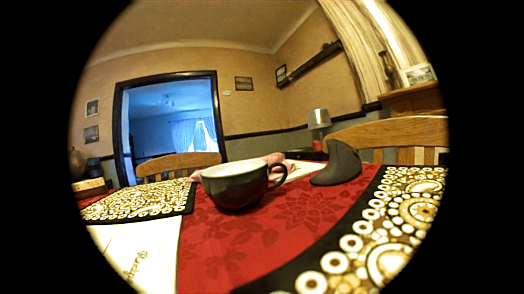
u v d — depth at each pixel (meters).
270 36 1.613
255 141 1.792
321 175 0.185
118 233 0.071
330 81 1.199
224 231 0.111
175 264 0.057
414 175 0.093
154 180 2.104
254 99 1.821
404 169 0.122
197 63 1.460
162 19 0.799
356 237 0.062
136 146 3.508
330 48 0.958
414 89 0.281
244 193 0.134
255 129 1.802
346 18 0.525
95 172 0.650
